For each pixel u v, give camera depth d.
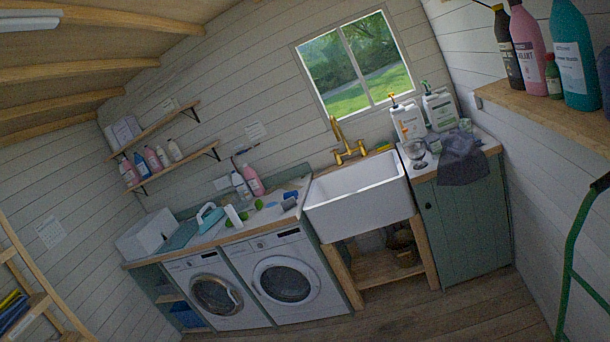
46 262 1.513
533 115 0.528
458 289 1.651
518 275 1.465
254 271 1.857
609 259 0.535
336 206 1.610
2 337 0.832
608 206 0.518
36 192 1.606
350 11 1.707
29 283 1.334
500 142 1.277
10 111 1.174
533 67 0.552
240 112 2.091
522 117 0.935
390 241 1.972
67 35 1.010
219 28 1.878
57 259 1.605
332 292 1.859
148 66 1.907
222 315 2.096
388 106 1.908
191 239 1.959
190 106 2.021
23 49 0.856
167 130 2.249
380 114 1.930
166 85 2.103
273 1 1.756
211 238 1.808
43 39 0.905
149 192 2.528
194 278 1.994
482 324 1.328
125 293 2.051
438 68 1.742
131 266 2.070
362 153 1.978
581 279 0.461
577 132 0.377
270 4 1.767
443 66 1.730
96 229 2.026
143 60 1.854
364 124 1.975
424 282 1.865
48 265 1.520
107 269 1.985
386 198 1.543
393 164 1.899
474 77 1.306
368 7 1.677
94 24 0.985
